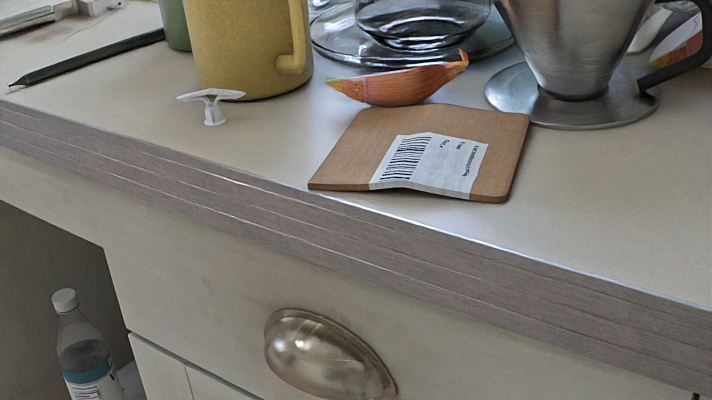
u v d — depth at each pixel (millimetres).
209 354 614
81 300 1399
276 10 517
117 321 1474
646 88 486
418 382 478
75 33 731
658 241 358
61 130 561
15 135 612
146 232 594
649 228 368
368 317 480
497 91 509
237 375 602
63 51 689
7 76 652
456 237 380
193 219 548
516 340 416
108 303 1449
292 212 444
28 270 1300
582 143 446
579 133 456
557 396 414
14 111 597
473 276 384
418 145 443
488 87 516
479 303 387
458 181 413
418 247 398
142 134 517
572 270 347
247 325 563
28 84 623
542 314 367
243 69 529
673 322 324
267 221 461
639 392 380
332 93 541
